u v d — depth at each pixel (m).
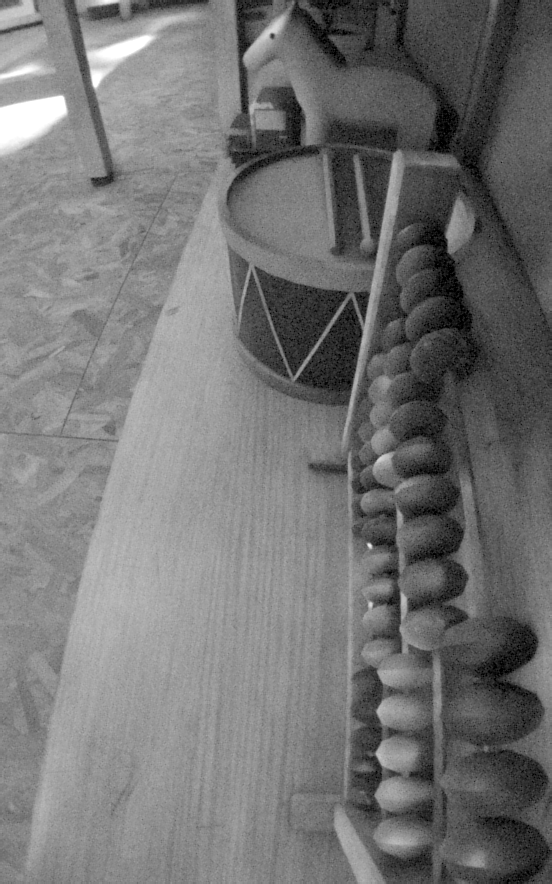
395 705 0.134
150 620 0.270
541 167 0.404
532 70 0.393
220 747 0.229
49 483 0.434
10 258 0.653
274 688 0.248
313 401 0.356
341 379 0.335
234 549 0.295
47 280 0.613
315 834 0.202
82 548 0.398
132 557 0.292
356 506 0.251
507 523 0.299
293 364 0.334
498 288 0.435
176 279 0.445
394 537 0.203
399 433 0.158
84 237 0.670
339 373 0.329
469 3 0.547
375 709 0.189
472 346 0.122
